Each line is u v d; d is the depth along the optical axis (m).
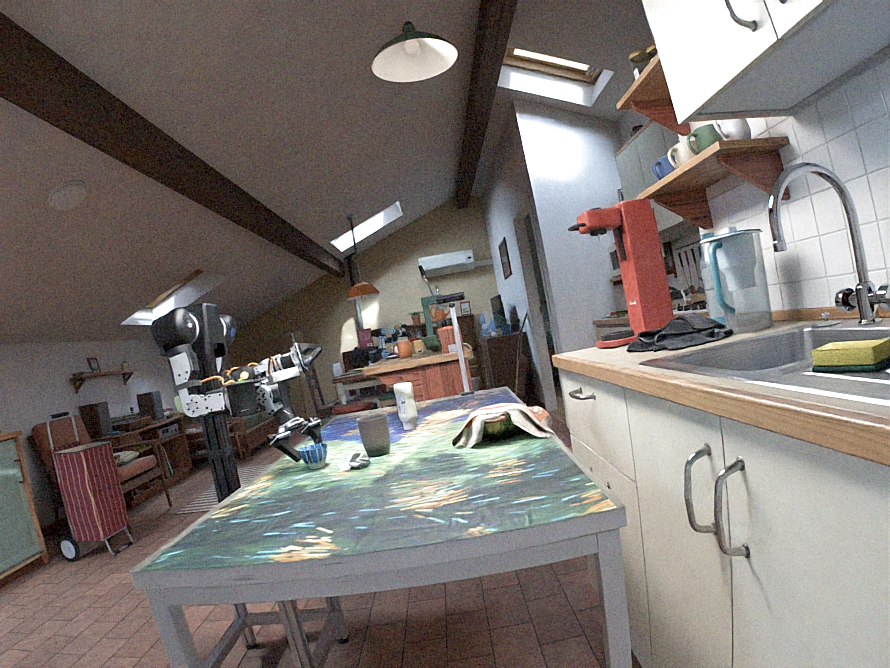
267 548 0.763
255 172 3.523
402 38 1.811
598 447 1.338
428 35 1.821
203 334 1.439
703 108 0.984
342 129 3.696
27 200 2.138
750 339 1.037
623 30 3.022
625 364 1.085
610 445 1.225
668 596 0.932
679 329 1.234
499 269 7.405
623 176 3.761
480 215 7.992
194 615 1.976
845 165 0.942
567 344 4.381
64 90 1.580
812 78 0.864
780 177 0.851
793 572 0.508
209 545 0.800
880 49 0.721
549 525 0.704
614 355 1.305
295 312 7.914
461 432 1.329
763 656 0.573
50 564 2.652
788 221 1.192
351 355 7.145
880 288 0.798
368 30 2.667
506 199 5.759
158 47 1.864
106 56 1.714
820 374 0.582
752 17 0.721
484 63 3.441
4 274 2.518
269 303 7.537
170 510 3.780
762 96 0.957
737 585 0.648
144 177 2.695
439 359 2.659
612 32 3.076
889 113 0.781
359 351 7.133
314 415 7.902
